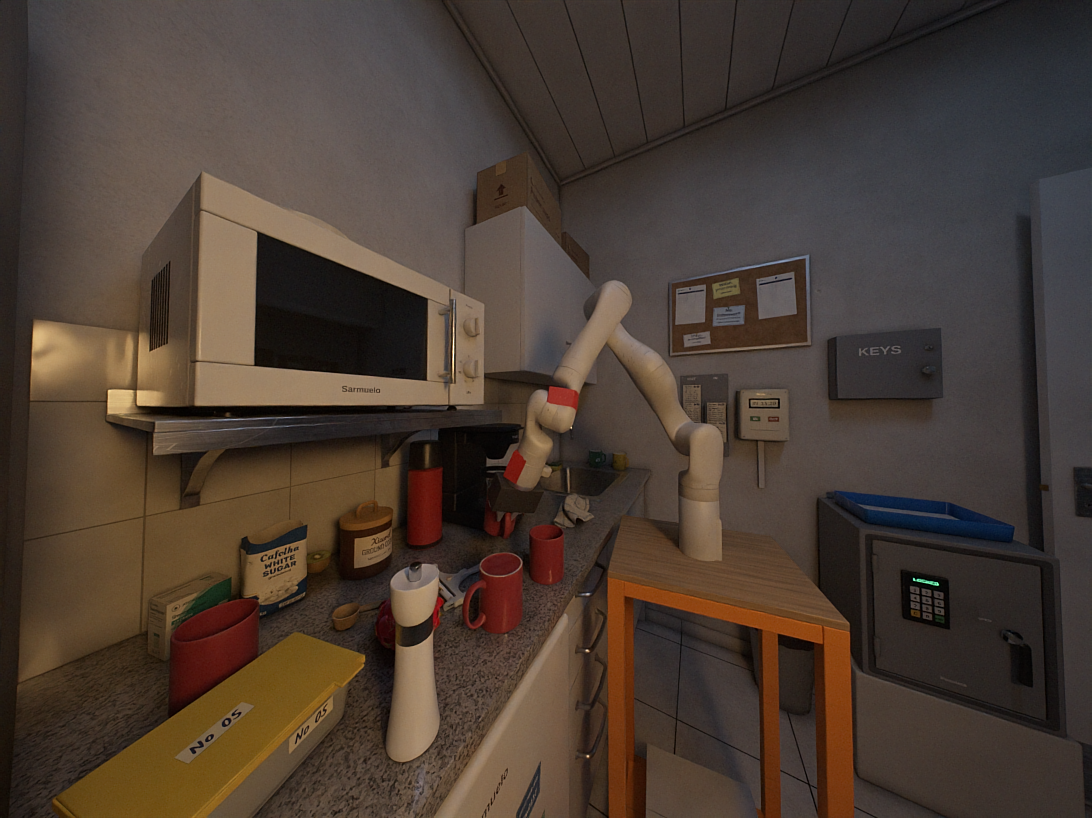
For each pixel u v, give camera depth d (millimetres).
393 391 486
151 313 416
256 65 624
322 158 733
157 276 401
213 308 305
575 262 1561
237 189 322
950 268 1147
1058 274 944
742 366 1479
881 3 1116
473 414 663
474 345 665
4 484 337
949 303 1146
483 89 1303
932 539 904
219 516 563
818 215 1346
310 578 634
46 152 420
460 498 940
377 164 861
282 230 357
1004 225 1085
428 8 1035
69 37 437
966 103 1136
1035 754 800
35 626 406
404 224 939
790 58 1294
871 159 1264
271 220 348
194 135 545
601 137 1679
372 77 850
